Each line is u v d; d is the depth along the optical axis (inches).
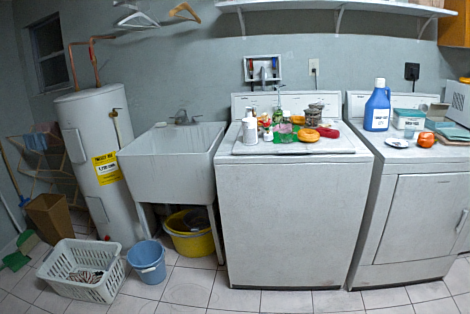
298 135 41.99
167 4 58.59
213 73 65.20
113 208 63.96
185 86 67.82
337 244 45.39
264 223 45.56
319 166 39.17
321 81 61.69
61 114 52.86
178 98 69.60
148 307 52.28
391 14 50.70
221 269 63.08
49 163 88.69
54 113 78.17
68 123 53.20
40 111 78.82
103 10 60.87
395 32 52.45
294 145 41.06
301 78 62.25
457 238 40.03
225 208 45.38
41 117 79.87
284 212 43.88
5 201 63.37
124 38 63.97
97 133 55.87
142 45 64.30
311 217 43.52
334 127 48.32
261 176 41.50
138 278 60.89
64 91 73.84
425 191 36.85
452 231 39.31
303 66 60.85
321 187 40.69
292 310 49.32
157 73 67.27
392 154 36.66
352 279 48.81
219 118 70.38
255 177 41.75
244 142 43.15
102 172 59.47
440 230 39.64
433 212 38.26
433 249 41.81
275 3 47.85
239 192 43.46
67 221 70.12
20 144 72.83
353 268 49.02
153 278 57.23
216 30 60.17
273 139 43.94
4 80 65.51
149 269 53.87
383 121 45.92
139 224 70.34
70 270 60.75
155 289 57.48
